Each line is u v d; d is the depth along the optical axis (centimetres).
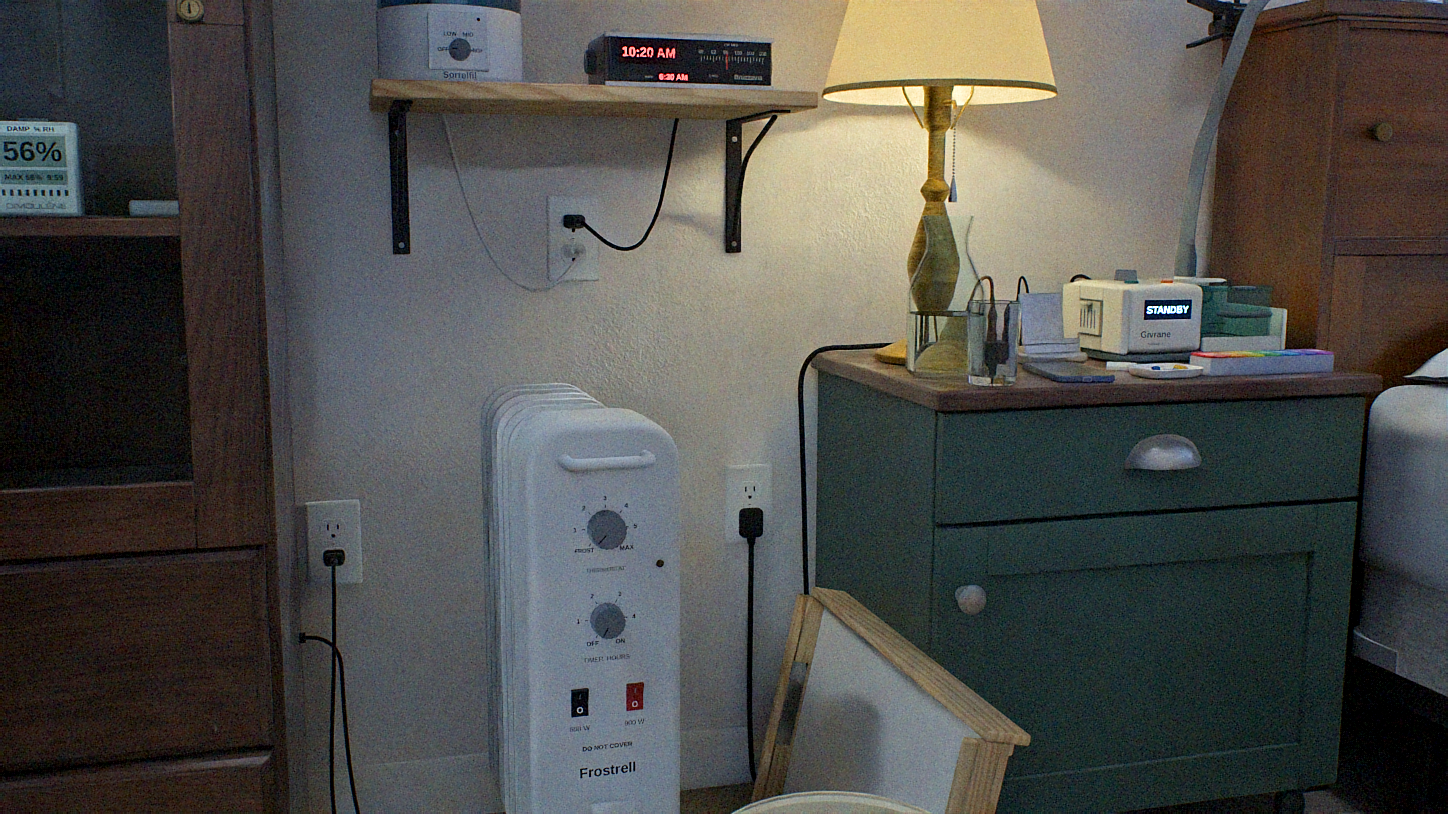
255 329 126.5
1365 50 177.2
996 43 156.5
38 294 158.4
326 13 164.7
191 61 121.6
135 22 157.0
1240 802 188.3
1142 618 160.0
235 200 124.3
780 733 194.8
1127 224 199.6
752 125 181.5
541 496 126.2
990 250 194.0
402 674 179.3
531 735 129.7
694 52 157.4
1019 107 192.0
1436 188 183.6
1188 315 172.0
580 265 177.3
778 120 182.4
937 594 151.5
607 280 179.2
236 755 132.7
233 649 130.3
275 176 153.6
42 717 126.4
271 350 134.5
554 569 127.6
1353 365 183.0
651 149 178.2
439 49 147.4
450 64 148.0
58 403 160.7
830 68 168.7
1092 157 196.4
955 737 138.8
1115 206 198.6
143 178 159.7
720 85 158.8
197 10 120.9
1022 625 155.6
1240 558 162.7
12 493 122.7
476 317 175.1
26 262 157.5
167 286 162.2
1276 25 184.7
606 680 130.9
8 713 125.5
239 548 129.8
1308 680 167.2
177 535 127.3
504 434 145.1
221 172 123.6
